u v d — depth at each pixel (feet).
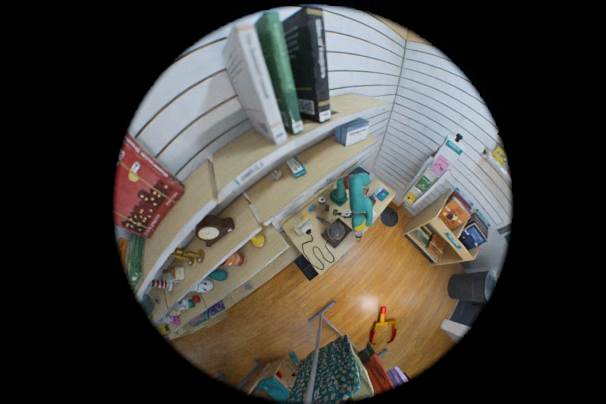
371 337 2.998
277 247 2.369
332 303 4.097
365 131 2.003
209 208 0.749
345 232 2.969
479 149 1.293
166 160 0.694
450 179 2.701
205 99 0.652
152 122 0.373
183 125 0.653
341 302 4.238
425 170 2.642
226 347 2.962
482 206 1.798
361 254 5.185
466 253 2.064
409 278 4.153
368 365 1.278
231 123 1.033
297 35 0.357
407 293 3.821
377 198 3.422
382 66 1.470
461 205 2.282
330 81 1.343
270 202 1.664
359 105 1.263
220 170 0.873
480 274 1.735
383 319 3.345
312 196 3.518
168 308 0.840
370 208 1.883
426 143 2.861
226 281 2.050
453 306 2.555
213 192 0.794
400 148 3.930
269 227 2.612
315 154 2.059
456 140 1.474
